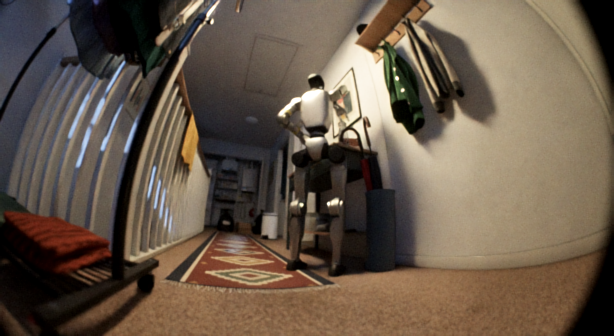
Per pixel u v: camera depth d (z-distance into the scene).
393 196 0.959
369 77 1.516
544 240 0.189
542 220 0.224
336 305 0.455
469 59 0.600
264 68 2.669
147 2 0.346
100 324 0.134
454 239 0.632
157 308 0.291
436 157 0.836
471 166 0.621
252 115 3.986
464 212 0.618
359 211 1.427
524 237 0.289
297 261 0.959
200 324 0.284
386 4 0.988
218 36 2.074
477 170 0.586
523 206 0.329
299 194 1.112
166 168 0.930
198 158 1.883
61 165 0.416
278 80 2.920
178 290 0.438
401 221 1.003
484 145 0.558
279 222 4.188
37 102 0.378
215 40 2.134
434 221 0.777
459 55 0.658
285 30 2.013
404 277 0.647
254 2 1.628
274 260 1.162
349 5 1.581
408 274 0.680
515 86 0.369
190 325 0.268
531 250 0.234
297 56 2.413
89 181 1.054
